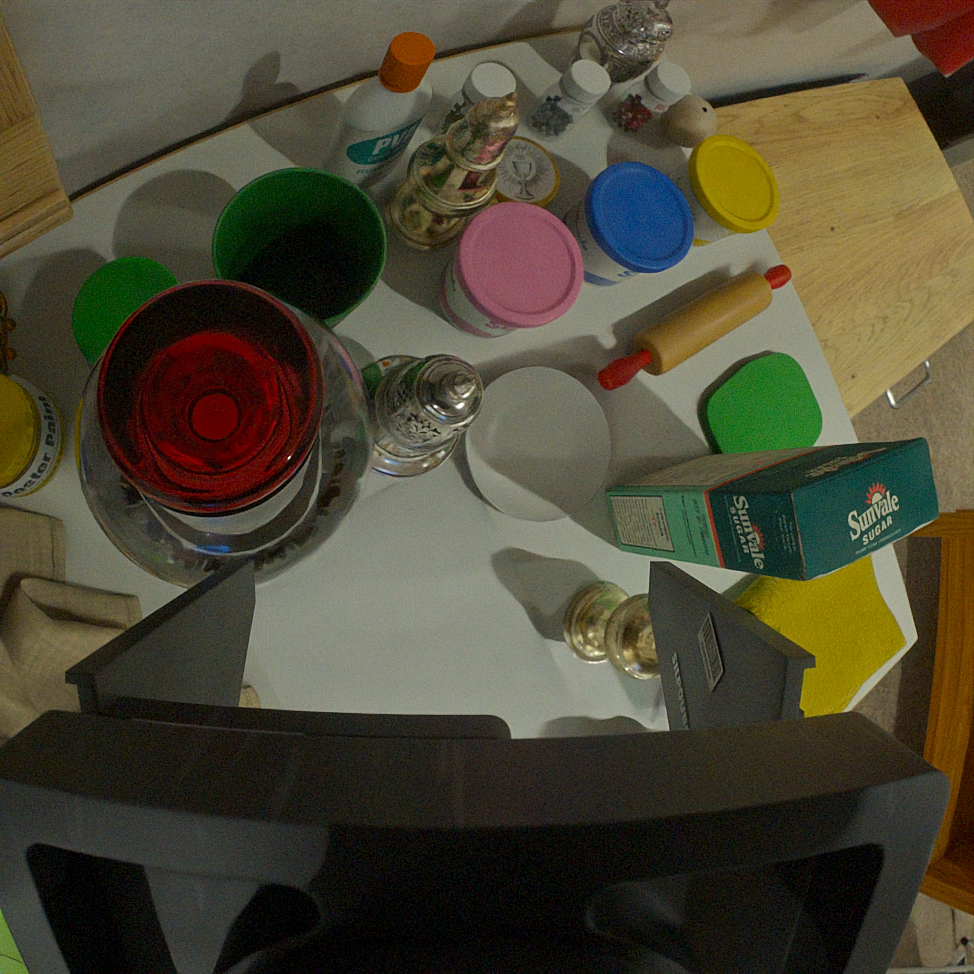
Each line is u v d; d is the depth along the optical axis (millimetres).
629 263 364
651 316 438
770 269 455
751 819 55
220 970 56
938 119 1537
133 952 68
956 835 1392
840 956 60
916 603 1529
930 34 419
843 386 837
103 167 345
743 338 463
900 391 1513
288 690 362
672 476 384
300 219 314
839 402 494
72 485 326
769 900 71
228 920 68
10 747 58
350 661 374
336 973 50
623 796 59
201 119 361
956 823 1387
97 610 320
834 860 67
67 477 325
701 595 127
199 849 53
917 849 57
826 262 835
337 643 371
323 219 311
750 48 670
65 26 207
